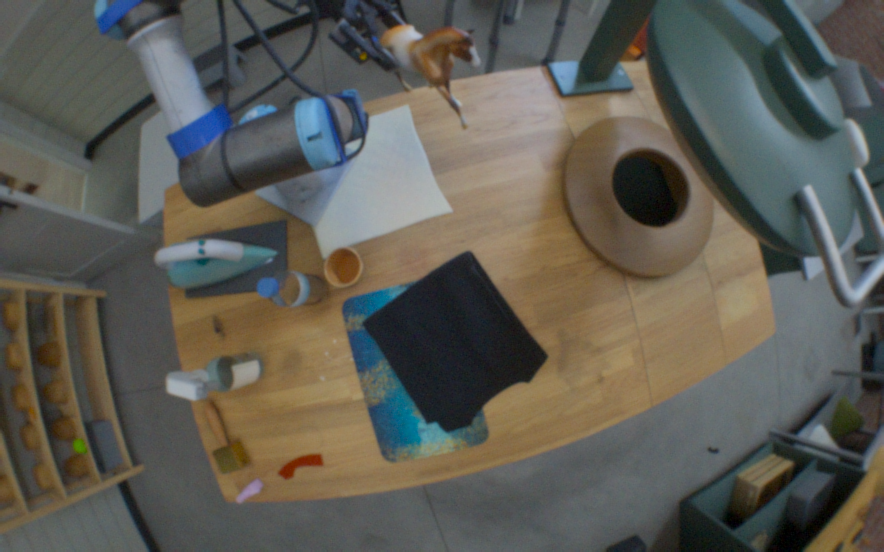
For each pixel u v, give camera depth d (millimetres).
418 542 1289
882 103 327
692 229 592
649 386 598
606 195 600
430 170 655
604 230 598
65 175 1593
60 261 1090
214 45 1457
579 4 1628
